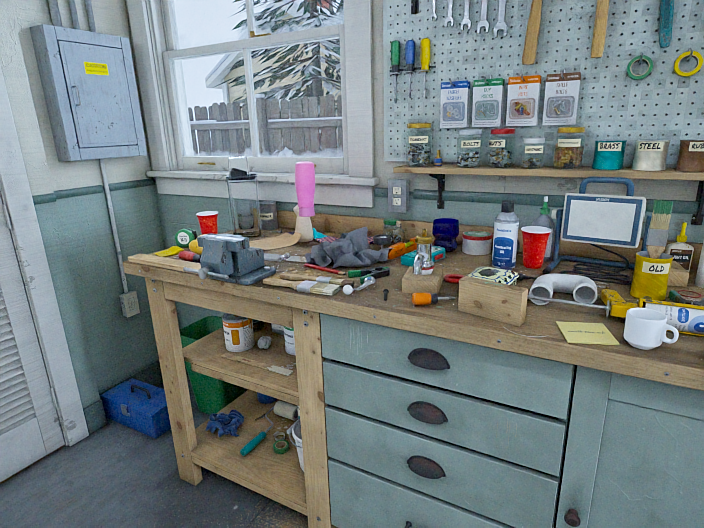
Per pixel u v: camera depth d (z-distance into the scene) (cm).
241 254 123.5
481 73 136.6
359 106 159.3
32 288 175.6
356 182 164.7
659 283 101.5
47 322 182.0
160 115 210.5
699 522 86.7
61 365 189.0
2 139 161.1
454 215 155.1
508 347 90.1
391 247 139.5
